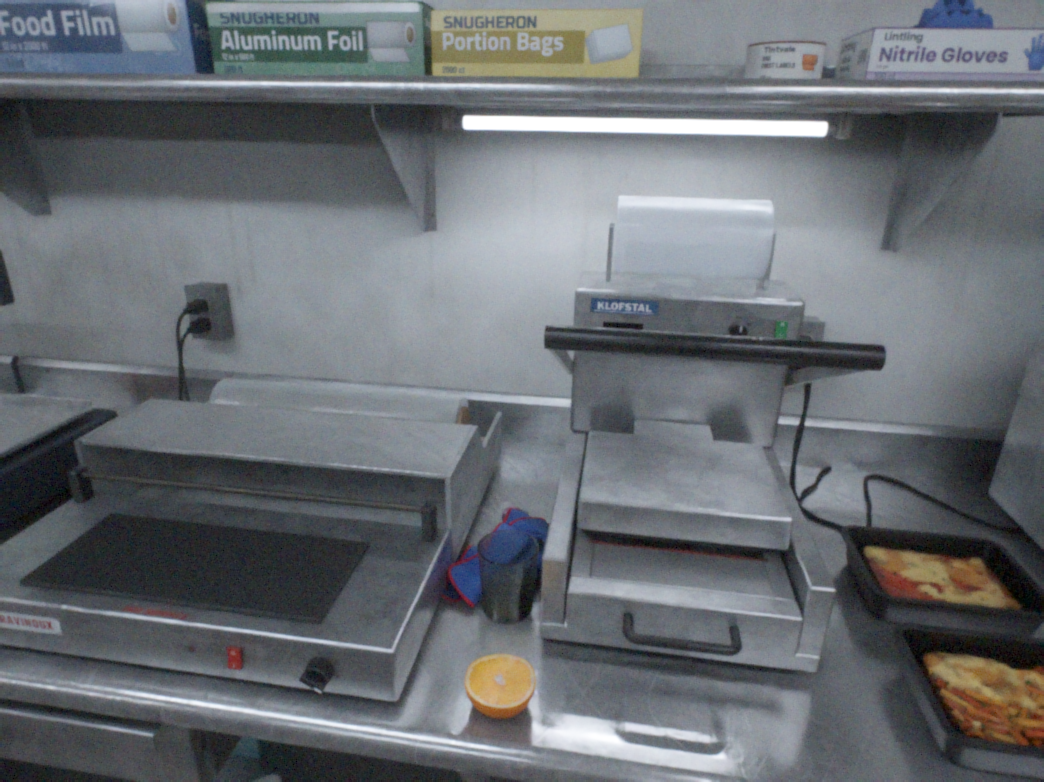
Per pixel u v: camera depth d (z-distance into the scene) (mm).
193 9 1005
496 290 1296
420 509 883
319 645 717
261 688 762
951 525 1111
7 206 1399
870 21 1044
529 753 692
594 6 1097
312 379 1414
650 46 1105
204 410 1088
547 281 1274
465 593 899
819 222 1160
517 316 1309
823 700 761
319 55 1003
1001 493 1124
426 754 703
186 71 1022
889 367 1230
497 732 713
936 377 1223
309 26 990
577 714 737
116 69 1038
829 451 1278
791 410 1289
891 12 1036
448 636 846
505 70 928
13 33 1044
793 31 1065
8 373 1521
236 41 1011
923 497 1195
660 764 680
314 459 936
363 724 720
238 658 737
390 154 1036
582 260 1249
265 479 1152
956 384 1222
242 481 1144
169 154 1303
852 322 1212
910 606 862
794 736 715
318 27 989
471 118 1005
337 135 1238
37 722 795
